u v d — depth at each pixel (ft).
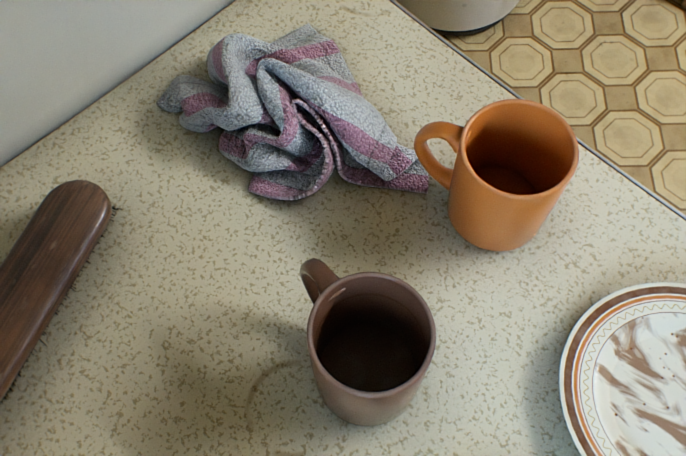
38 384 1.805
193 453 1.732
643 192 2.024
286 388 1.795
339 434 1.747
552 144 1.837
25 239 1.829
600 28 6.033
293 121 1.953
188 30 2.274
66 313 1.881
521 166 1.992
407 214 1.999
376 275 1.596
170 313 1.879
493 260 1.939
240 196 2.025
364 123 1.980
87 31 1.989
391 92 2.173
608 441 1.689
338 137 1.988
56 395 1.793
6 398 1.785
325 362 1.798
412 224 1.986
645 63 5.879
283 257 1.945
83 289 1.909
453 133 1.778
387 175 2.002
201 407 1.777
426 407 1.774
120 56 2.135
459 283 1.911
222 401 1.782
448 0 5.583
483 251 1.950
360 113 1.982
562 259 1.940
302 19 2.291
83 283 1.916
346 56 2.230
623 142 5.573
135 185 2.040
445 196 2.022
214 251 1.953
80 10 1.929
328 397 1.638
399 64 2.216
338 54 2.204
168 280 1.918
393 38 2.258
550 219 1.991
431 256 1.945
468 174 1.718
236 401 1.782
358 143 1.974
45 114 2.073
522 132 1.882
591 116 5.675
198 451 1.733
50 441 1.748
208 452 1.732
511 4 5.843
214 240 1.967
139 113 2.142
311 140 2.034
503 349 1.835
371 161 1.968
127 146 2.094
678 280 1.914
